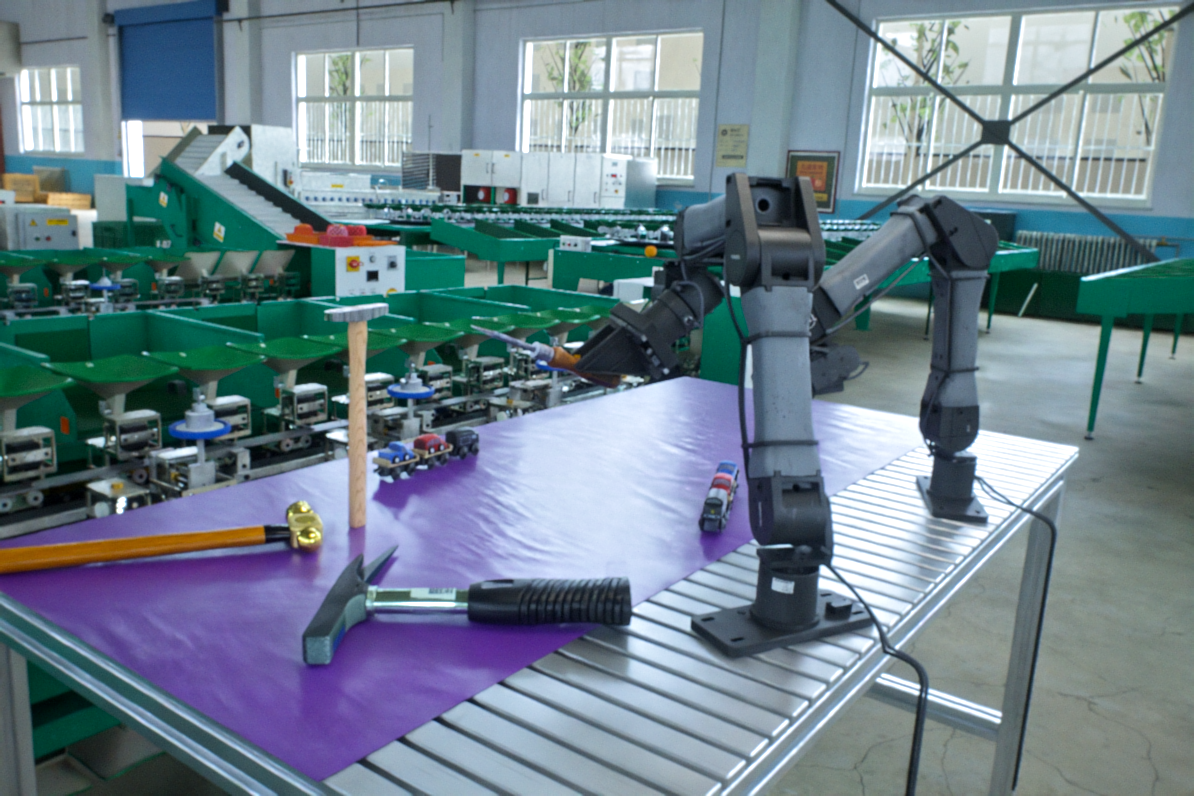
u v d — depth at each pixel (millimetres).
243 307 2501
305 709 790
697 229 1168
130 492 1411
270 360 1780
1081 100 11382
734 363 2866
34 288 3371
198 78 21300
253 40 19881
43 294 3338
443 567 1094
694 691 853
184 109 21706
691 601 1040
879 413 2008
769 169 13410
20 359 1748
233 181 6049
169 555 1086
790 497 961
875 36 12418
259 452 1850
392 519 1238
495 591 949
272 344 1903
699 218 1162
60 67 25132
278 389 2018
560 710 820
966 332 1358
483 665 877
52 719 1351
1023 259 9991
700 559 1158
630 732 783
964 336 1358
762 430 980
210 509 1239
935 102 12357
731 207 1018
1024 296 11286
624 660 902
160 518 1198
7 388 1500
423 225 8836
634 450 1624
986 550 1363
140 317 2279
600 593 953
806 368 984
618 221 7348
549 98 15968
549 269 7016
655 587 1070
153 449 1576
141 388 2220
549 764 734
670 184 14672
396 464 1385
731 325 2854
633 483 1442
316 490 1335
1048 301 11141
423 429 2017
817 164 13251
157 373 1559
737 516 1319
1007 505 1435
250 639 903
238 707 788
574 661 908
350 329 1149
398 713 792
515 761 749
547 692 838
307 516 1145
